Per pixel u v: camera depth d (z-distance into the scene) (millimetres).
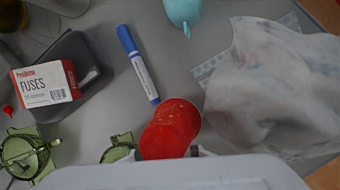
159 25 273
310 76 132
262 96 143
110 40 294
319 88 134
